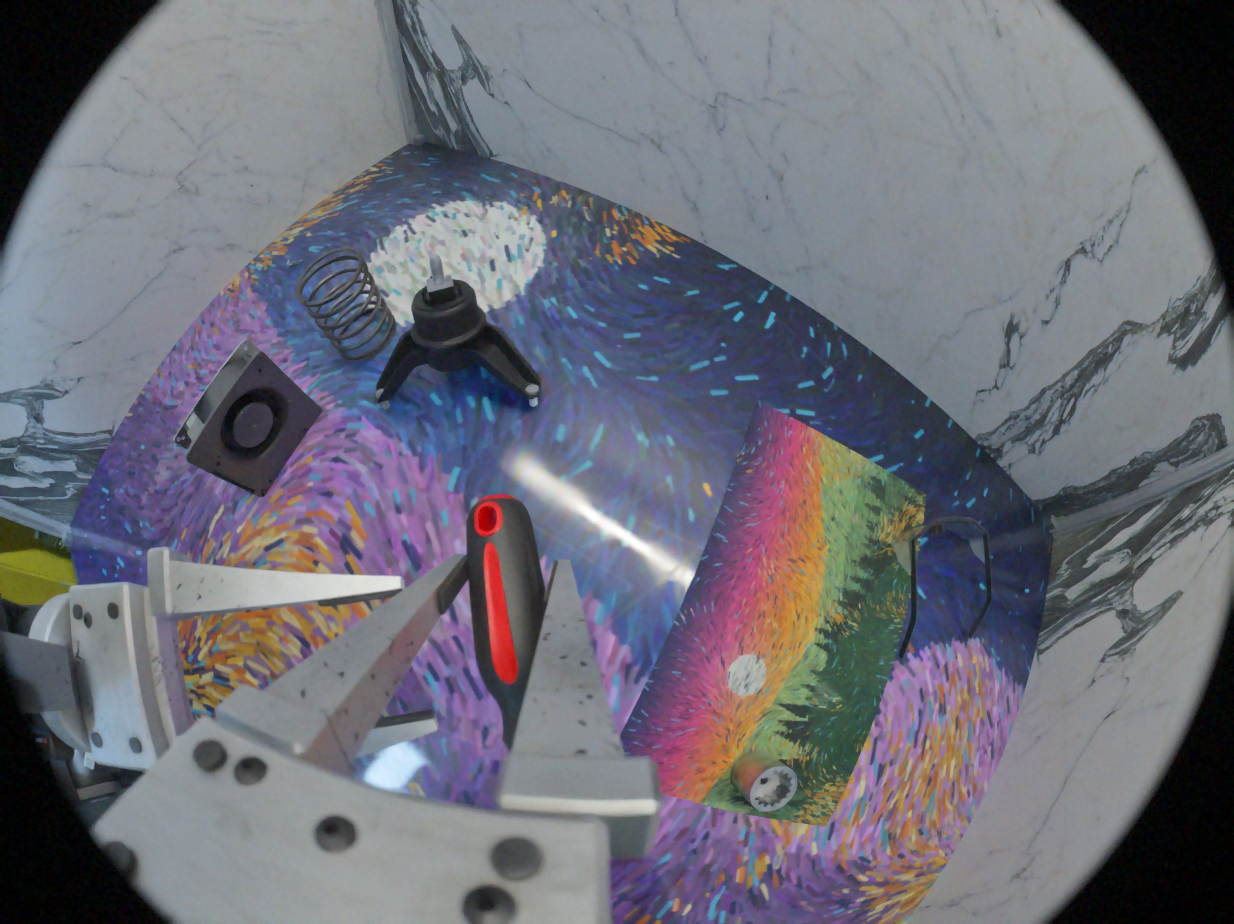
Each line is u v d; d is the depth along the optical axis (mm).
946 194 248
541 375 406
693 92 319
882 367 456
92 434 283
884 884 219
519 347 416
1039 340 271
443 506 352
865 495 388
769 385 426
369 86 417
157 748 54
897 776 277
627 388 408
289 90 309
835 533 370
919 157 239
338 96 387
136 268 264
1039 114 118
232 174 328
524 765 52
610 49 309
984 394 377
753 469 387
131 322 295
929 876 214
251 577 101
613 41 298
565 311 438
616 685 310
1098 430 258
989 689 310
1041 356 280
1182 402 129
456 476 363
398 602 106
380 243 467
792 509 376
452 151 564
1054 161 138
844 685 315
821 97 252
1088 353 224
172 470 327
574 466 375
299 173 433
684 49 276
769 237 432
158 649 74
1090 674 211
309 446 359
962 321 337
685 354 430
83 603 55
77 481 267
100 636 55
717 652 324
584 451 381
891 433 421
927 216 281
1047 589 361
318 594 110
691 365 425
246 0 136
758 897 228
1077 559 323
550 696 74
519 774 50
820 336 461
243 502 329
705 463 387
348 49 330
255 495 333
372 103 449
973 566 368
